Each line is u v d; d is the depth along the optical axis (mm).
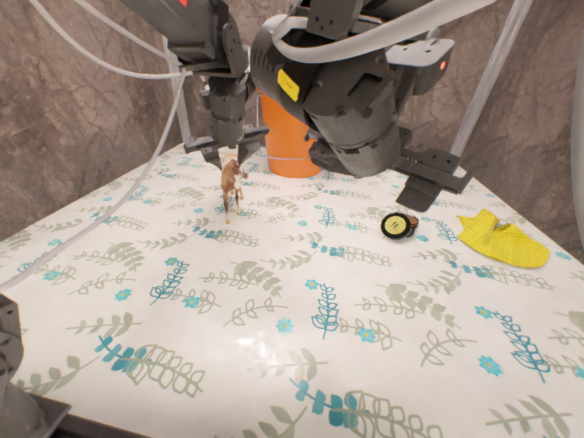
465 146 854
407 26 58
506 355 306
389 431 240
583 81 63
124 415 248
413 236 514
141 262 435
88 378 276
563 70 531
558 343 320
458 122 845
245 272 418
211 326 332
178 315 346
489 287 399
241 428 240
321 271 423
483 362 298
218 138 429
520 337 326
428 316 351
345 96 146
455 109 826
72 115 583
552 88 552
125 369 284
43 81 515
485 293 388
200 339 316
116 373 281
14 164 483
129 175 758
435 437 237
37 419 207
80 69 588
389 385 275
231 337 319
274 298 373
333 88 152
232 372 284
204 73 339
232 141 430
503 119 690
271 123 680
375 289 392
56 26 222
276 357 299
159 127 900
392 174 802
